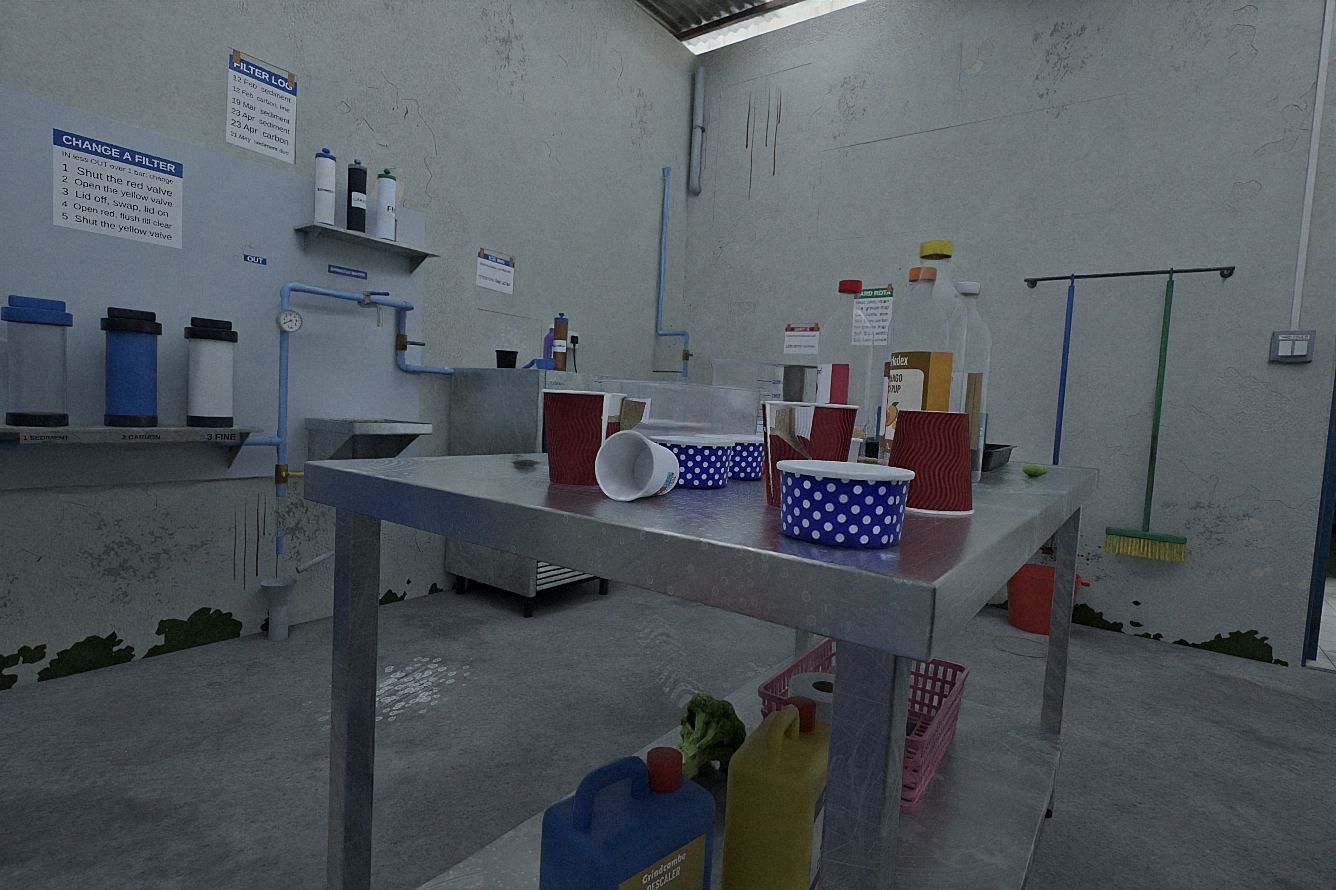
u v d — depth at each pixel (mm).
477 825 1370
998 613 3110
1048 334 3064
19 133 1762
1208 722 2056
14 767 1480
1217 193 2702
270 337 2300
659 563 463
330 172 2314
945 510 621
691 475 706
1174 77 2778
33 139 1785
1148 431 2851
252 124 2213
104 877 1171
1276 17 2589
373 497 678
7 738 1594
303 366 2396
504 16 2988
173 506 2121
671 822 763
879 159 3511
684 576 451
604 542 493
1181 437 2784
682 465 706
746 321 3997
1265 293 2622
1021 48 3109
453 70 2803
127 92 1945
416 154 2699
